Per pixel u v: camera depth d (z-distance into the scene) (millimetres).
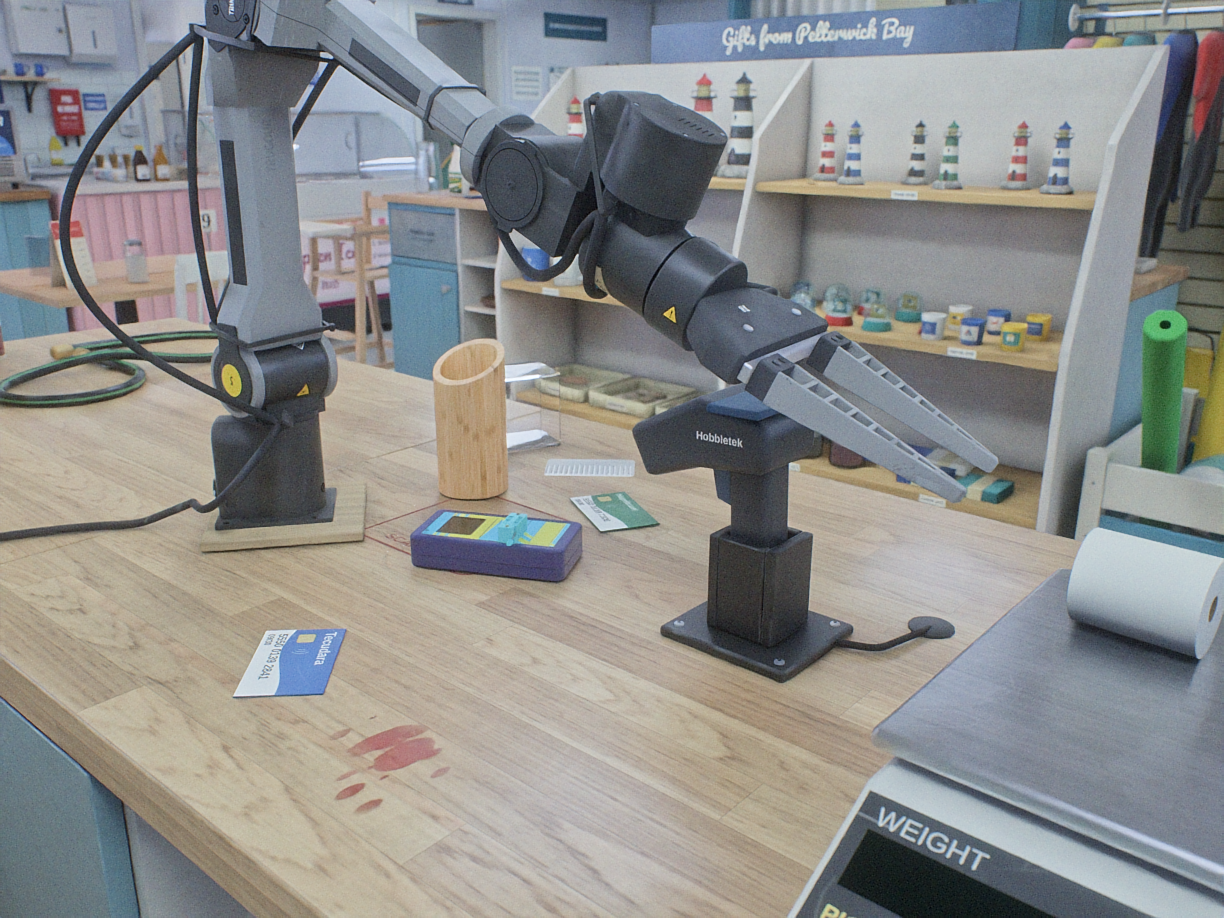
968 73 2347
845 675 674
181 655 698
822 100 2589
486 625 738
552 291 2902
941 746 430
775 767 579
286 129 824
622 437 1164
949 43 2363
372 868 502
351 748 596
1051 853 393
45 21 6670
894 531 905
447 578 812
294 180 840
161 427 1198
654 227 595
